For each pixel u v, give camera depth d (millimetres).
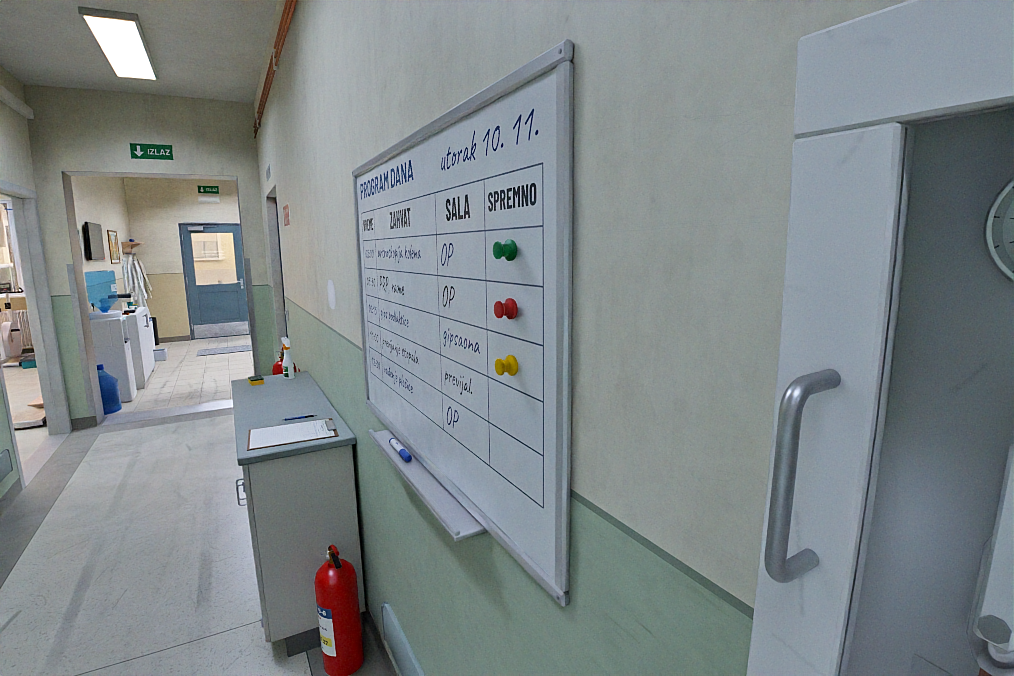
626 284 550
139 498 3150
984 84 182
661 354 515
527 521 783
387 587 1702
